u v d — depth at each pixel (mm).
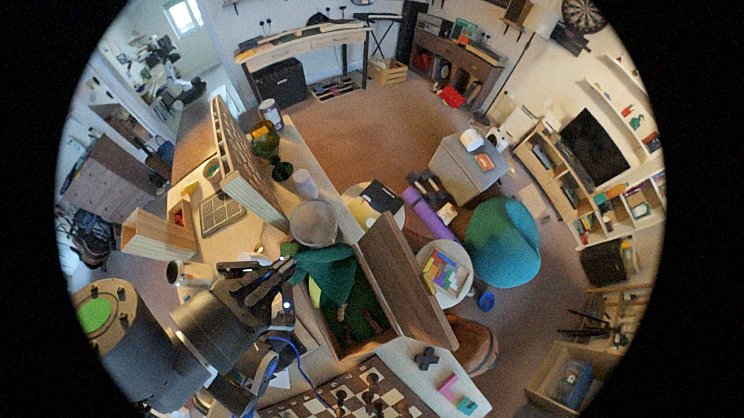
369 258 297
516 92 1341
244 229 393
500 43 1120
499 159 1038
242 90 1461
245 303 131
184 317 75
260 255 310
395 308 258
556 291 910
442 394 225
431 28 1413
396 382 247
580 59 509
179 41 1668
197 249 358
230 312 105
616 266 541
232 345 89
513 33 917
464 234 1166
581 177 825
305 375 248
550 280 964
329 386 240
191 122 1048
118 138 683
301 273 265
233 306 127
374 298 336
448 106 1822
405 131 1569
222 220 396
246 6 758
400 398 227
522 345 754
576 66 581
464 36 1289
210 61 2595
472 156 1025
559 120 1034
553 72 825
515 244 704
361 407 217
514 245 707
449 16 1347
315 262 297
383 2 1291
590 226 915
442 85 1905
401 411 198
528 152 1293
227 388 83
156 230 234
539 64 906
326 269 330
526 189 1317
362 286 346
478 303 912
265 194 268
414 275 190
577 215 975
